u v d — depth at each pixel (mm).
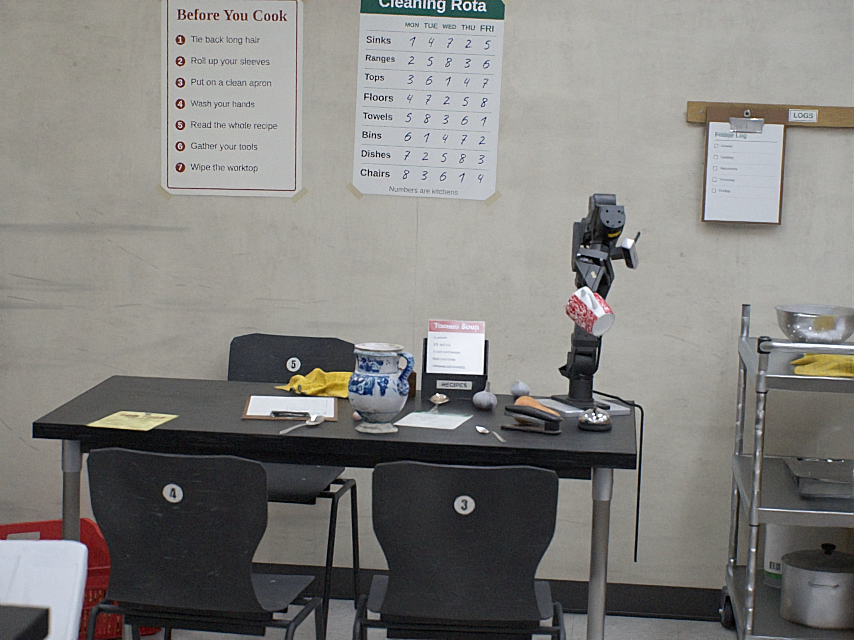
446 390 5183
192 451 4692
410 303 5915
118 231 5971
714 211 5770
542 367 5901
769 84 5743
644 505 5921
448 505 4057
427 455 4577
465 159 5848
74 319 6016
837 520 5029
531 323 5888
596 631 4645
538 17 5782
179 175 5932
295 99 5874
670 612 5948
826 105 5735
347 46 5843
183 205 5944
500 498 4050
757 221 5762
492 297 5890
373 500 4086
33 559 3394
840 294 5794
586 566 5959
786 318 5464
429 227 5883
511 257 5871
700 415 5874
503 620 4248
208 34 5875
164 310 5987
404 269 5905
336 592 6036
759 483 5042
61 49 5923
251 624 4244
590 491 5931
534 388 5910
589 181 5823
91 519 6085
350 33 5837
